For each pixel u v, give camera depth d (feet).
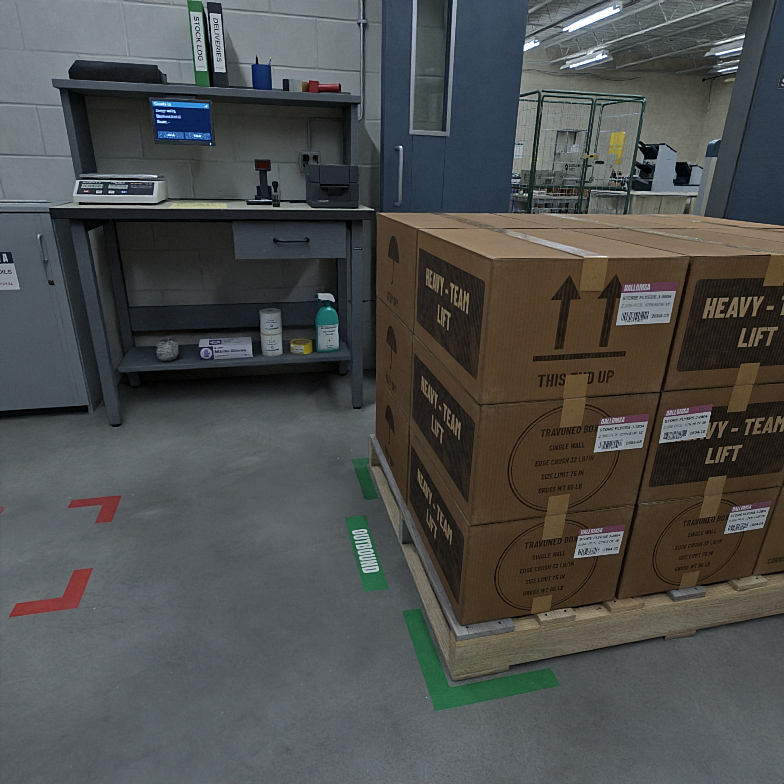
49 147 8.072
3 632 4.497
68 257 7.796
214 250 9.127
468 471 3.681
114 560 5.337
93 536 5.669
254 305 9.340
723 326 3.591
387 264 5.582
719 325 3.581
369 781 3.477
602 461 3.787
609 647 4.504
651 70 38.662
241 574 5.198
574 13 24.315
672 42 34.808
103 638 4.465
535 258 3.115
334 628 4.619
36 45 7.599
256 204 7.832
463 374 3.628
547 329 3.299
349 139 8.316
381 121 8.403
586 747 3.717
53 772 3.482
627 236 4.241
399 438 5.588
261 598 4.918
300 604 4.862
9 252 7.282
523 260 3.098
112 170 8.364
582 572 4.152
